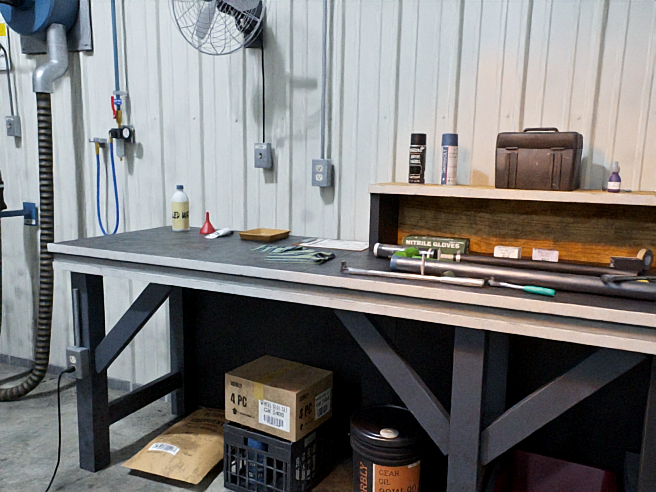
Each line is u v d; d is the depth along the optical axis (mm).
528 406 1690
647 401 1545
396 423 2216
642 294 1566
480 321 1636
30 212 3430
